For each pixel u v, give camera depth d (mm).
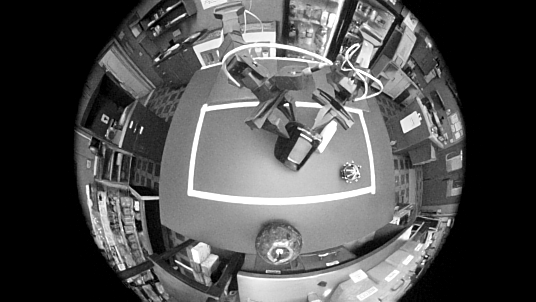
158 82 1752
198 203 400
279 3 636
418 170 1083
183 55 1002
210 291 134
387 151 445
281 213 392
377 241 532
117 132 422
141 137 680
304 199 404
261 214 392
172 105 1564
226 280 228
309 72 133
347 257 339
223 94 537
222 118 505
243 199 408
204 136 482
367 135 472
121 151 887
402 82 976
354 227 353
